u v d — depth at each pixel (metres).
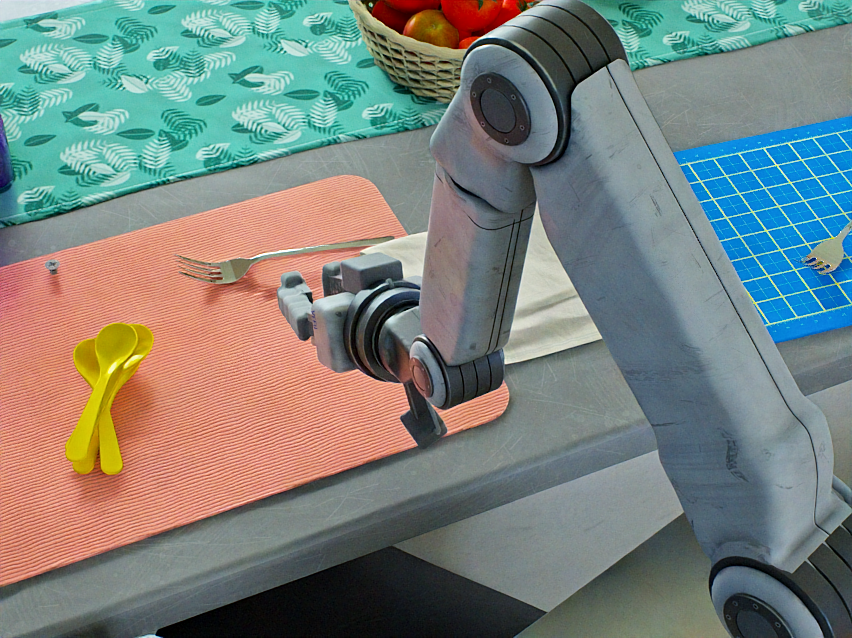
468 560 1.713
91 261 1.225
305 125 1.362
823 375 1.181
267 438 1.097
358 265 0.993
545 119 0.692
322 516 1.052
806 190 1.311
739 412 0.715
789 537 0.743
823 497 0.755
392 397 1.128
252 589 1.040
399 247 1.227
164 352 1.155
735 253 1.251
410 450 1.096
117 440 1.092
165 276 1.215
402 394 1.131
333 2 1.503
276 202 1.282
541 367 1.158
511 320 0.860
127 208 1.276
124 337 1.133
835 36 1.486
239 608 1.337
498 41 0.695
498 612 1.413
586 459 1.114
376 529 1.057
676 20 1.497
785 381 0.730
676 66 1.443
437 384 0.895
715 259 0.717
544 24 0.699
